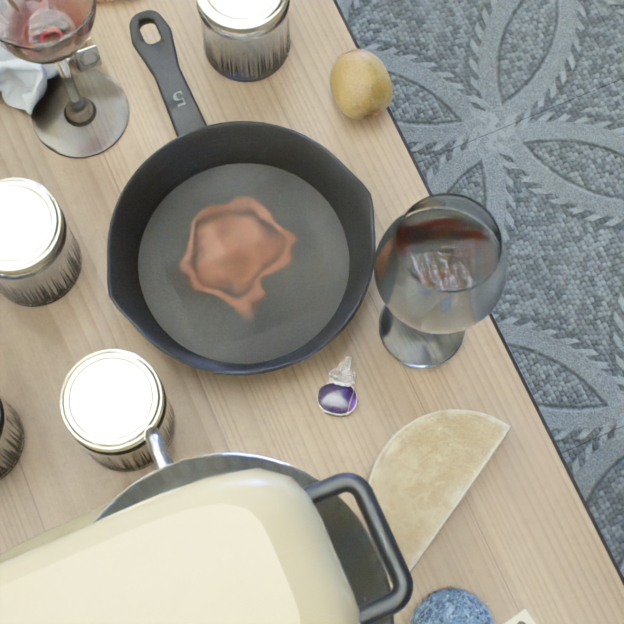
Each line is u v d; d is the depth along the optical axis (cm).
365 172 105.6
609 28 191.8
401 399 100.3
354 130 106.7
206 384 100.6
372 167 105.8
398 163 105.9
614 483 172.7
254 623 61.6
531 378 176.8
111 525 63.4
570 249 182.0
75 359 101.2
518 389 100.5
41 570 62.3
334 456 99.0
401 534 94.4
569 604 95.9
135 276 102.1
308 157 102.7
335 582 63.5
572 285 180.5
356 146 106.3
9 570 62.8
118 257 99.9
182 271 102.7
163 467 79.6
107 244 99.1
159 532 62.8
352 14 192.5
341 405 99.3
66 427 99.7
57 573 62.3
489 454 96.1
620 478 172.9
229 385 100.6
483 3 193.0
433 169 185.5
